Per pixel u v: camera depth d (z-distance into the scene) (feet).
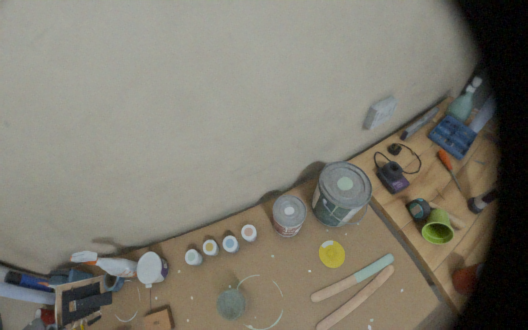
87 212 1.347
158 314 1.323
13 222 1.140
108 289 1.600
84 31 0.521
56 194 1.087
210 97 0.940
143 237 1.959
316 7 0.670
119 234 1.771
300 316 1.052
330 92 1.122
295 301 1.149
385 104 1.297
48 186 1.008
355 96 1.215
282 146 1.420
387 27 0.779
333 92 1.129
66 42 0.519
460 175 1.023
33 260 1.849
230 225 1.868
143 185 1.298
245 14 0.660
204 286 1.489
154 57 0.706
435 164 1.276
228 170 1.448
